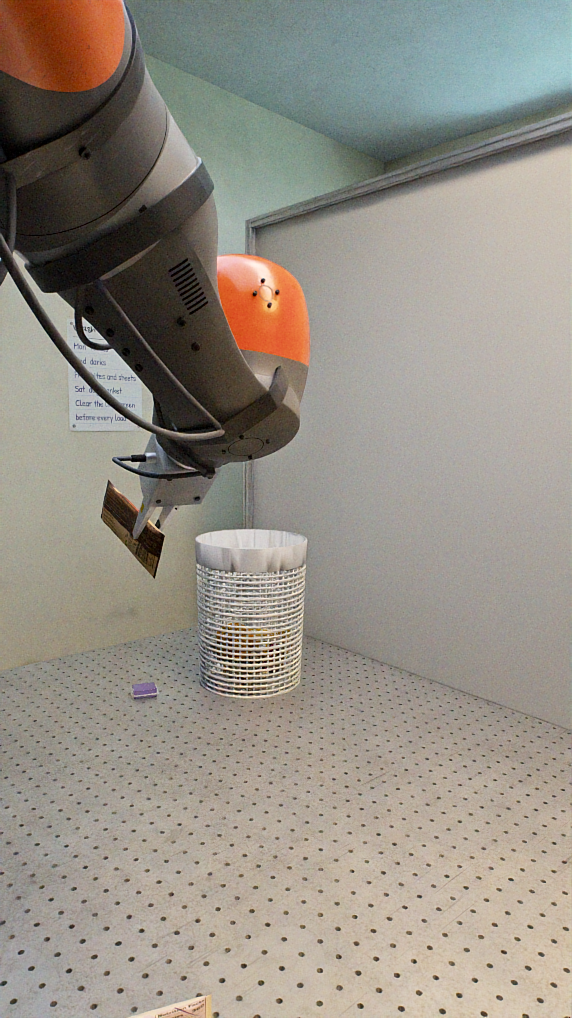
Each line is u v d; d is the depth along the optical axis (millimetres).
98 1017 570
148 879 741
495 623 1210
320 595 1545
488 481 1199
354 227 1386
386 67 1805
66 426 1712
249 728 1107
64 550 1744
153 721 1132
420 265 1272
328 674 1348
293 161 2157
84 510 1772
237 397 514
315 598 1558
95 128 350
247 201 2044
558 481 1102
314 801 898
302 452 1554
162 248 427
